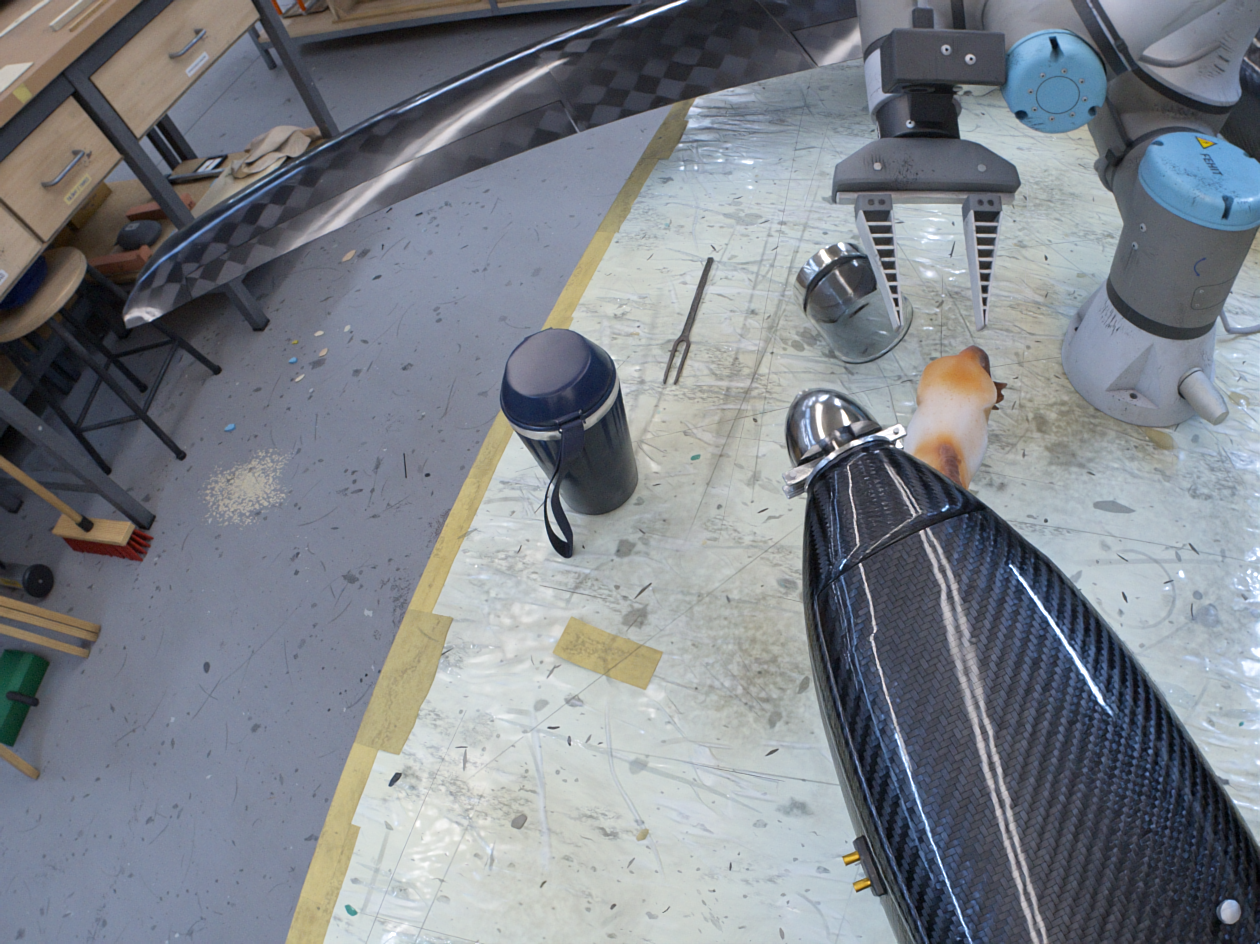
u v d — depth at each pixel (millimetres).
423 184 650
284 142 1949
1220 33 421
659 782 528
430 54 2591
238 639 1596
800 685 545
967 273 683
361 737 556
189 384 1950
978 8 443
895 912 297
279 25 1690
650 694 552
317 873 520
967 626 290
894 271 489
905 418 623
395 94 2480
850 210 728
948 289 676
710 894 498
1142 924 258
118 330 2055
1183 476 585
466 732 552
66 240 2145
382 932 502
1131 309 535
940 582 296
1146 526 570
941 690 285
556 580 592
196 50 1505
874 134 780
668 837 513
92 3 1302
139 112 1421
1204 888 261
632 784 529
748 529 595
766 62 680
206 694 1552
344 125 2433
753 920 490
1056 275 676
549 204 2057
